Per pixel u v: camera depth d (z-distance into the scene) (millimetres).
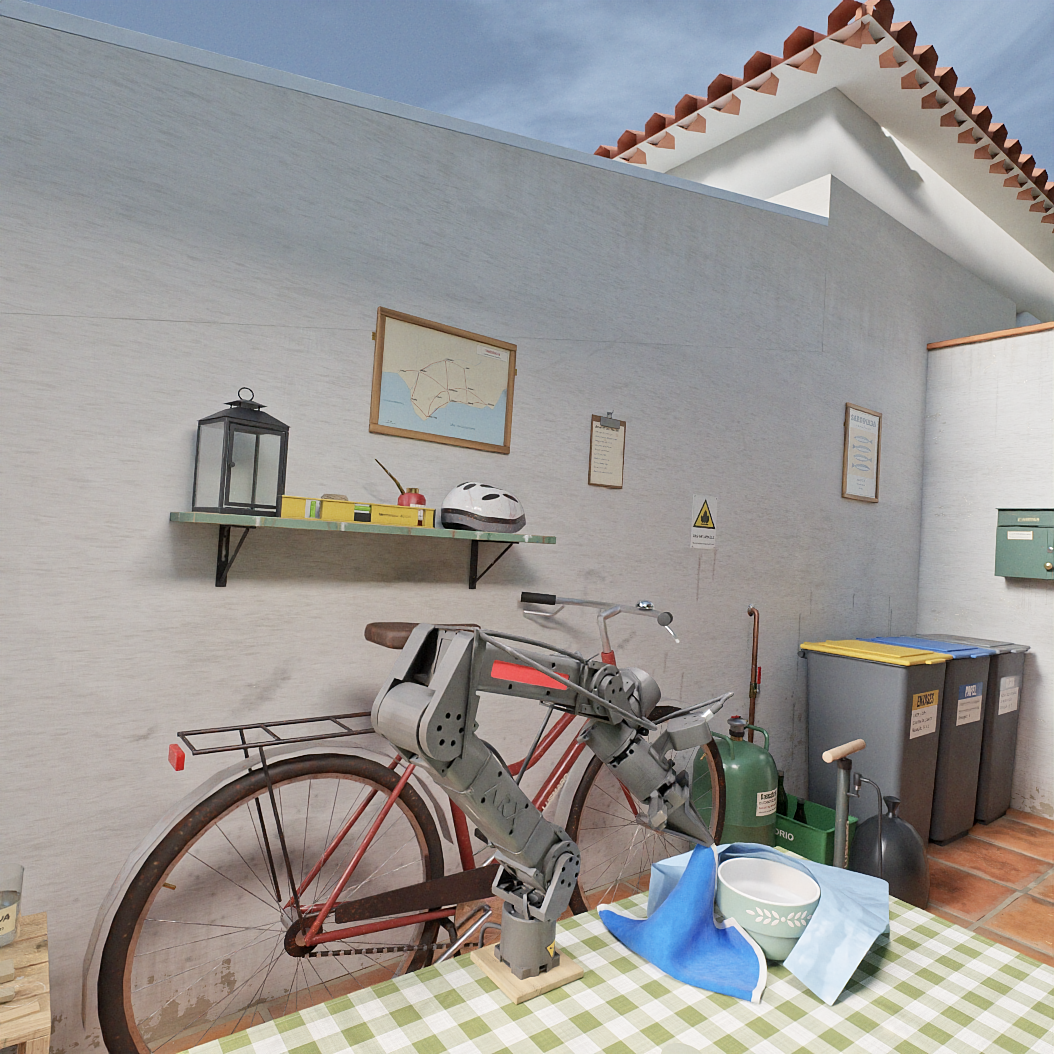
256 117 1693
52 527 1454
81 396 1482
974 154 3774
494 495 1898
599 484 2392
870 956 837
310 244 1778
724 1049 665
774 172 3535
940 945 871
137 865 1557
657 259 2567
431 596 2006
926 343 3924
